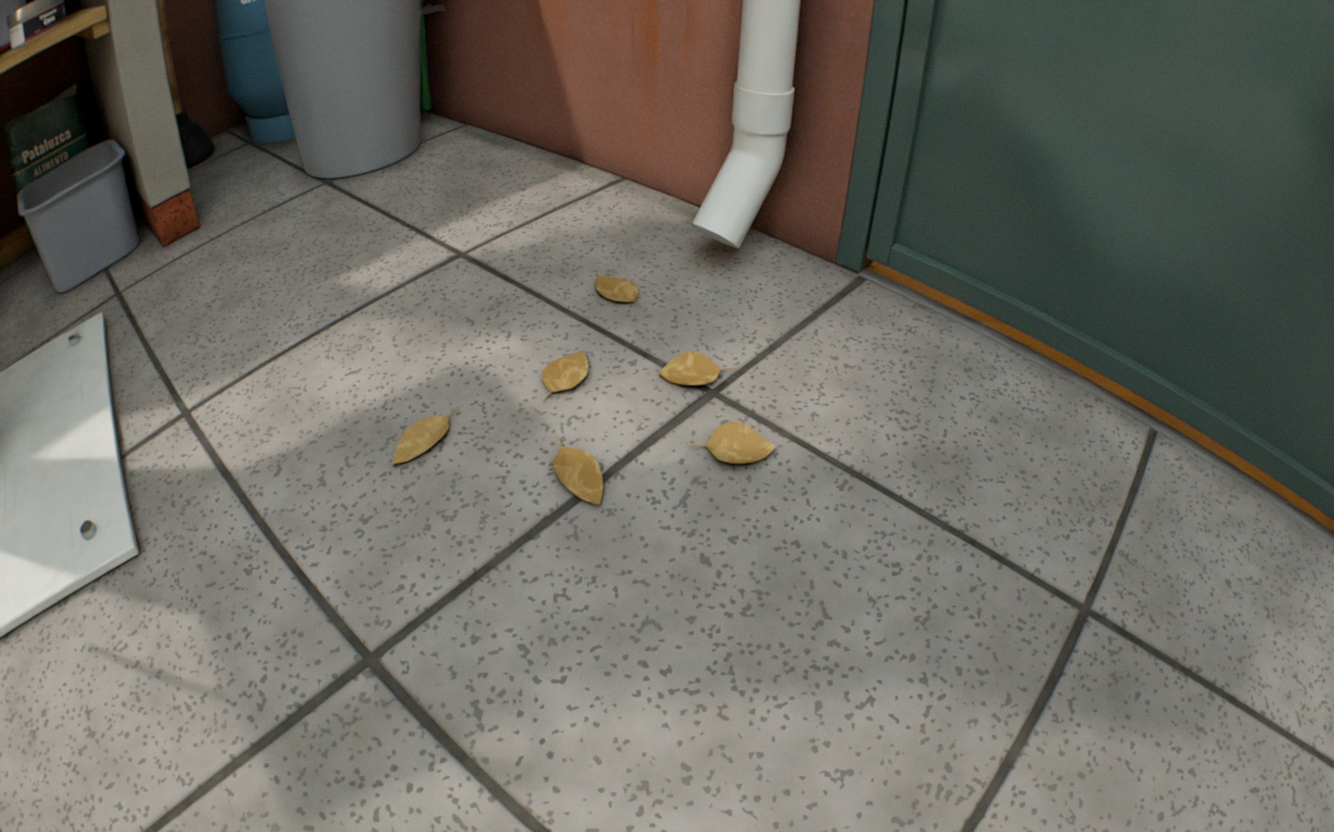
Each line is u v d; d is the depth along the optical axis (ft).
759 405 2.382
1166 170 1.947
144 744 1.365
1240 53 1.537
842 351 2.610
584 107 3.494
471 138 3.991
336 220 3.261
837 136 2.709
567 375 2.444
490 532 1.964
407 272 2.901
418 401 2.332
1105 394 2.522
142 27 2.390
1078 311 2.457
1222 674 1.631
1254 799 1.328
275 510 1.965
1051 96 2.099
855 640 1.765
